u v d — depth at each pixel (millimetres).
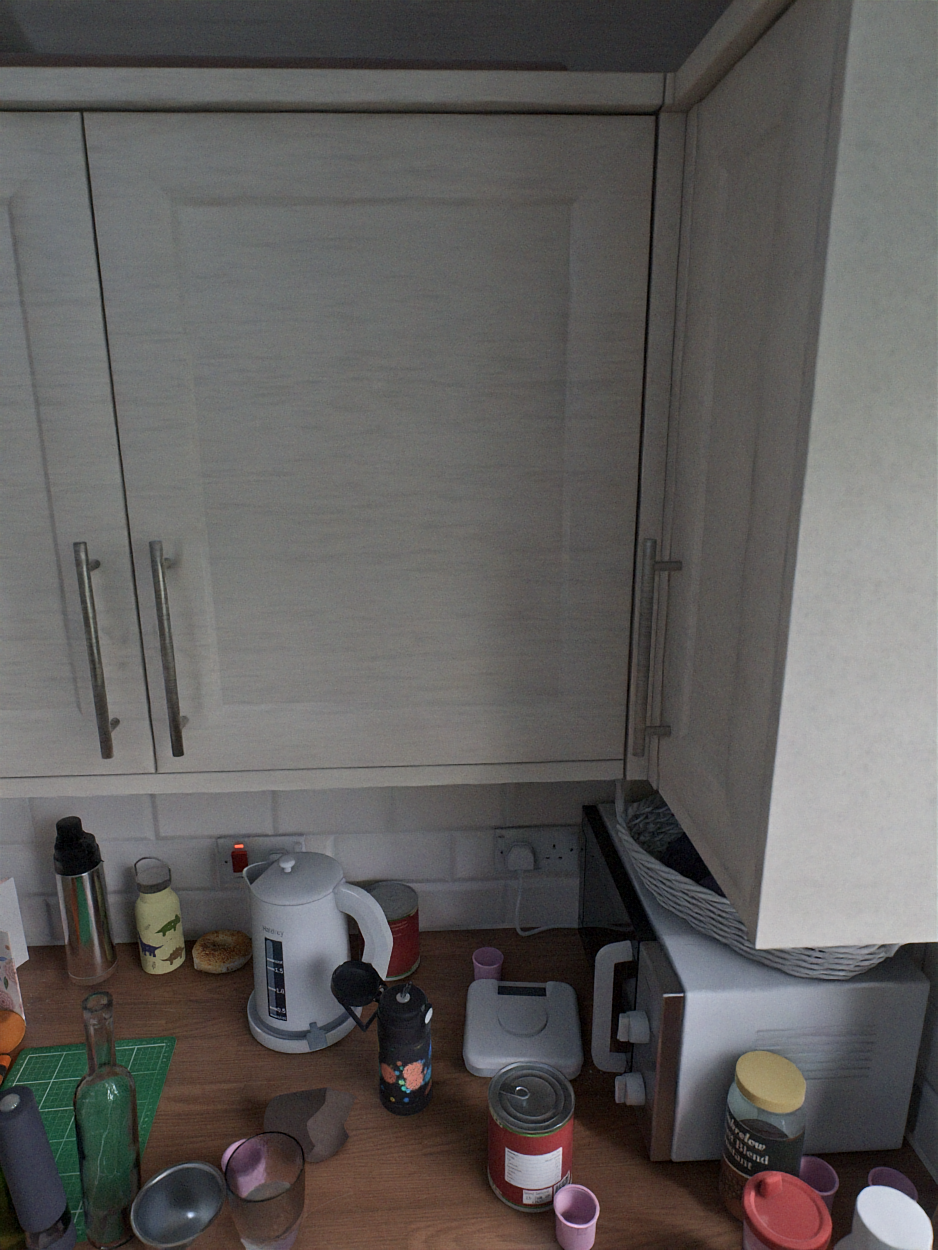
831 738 648
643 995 981
